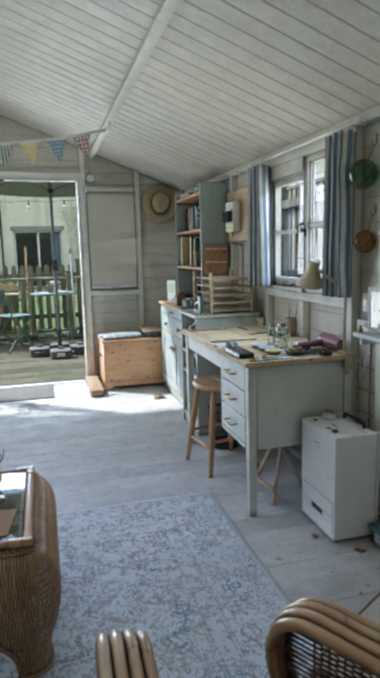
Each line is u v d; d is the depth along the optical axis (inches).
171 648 67.56
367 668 33.93
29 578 60.34
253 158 141.00
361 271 101.27
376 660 33.93
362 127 97.15
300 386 99.67
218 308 144.92
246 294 143.21
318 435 93.29
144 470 123.44
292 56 84.10
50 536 68.14
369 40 73.18
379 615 47.52
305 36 77.49
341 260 97.80
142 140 160.44
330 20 71.79
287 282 130.25
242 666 64.36
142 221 209.23
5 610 59.39
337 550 88.90
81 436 147.40
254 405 97.58
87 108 147.91
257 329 135.13
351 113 96.35
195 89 109.72
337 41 76.19
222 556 87.58
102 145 183.70
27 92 152.53
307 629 36.90
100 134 160.96
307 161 116.07
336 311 110.43
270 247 136.82
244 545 90.67
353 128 97.35
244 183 154.40
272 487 106.44
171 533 95.11
